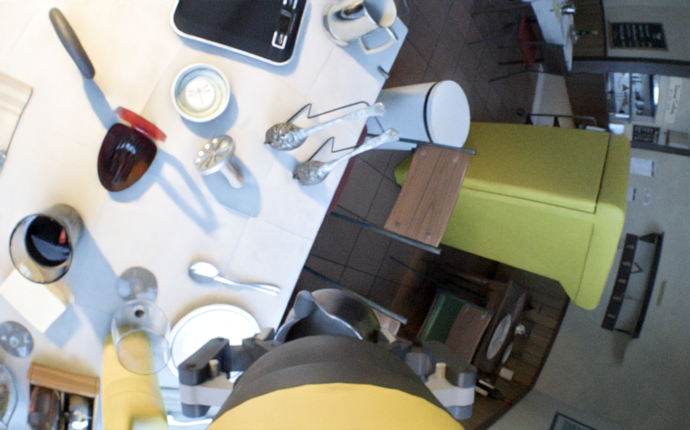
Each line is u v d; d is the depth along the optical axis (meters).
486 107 2.477
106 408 0.241
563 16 1.778
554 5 1.569
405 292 2.185
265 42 0.446
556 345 2.350
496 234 1.520
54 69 0.259
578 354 2.157
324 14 0.508
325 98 0.569
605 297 2.161
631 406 1.573
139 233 0.400
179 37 0.369
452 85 1.087
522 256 1.456
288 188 0.561
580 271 1.175
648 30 2.215
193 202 0.450
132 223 0.390
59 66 0.263
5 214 0.249
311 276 1.588
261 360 0.085
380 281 1.968
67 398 0.321
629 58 2.429
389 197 1.854
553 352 2.343
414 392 0.058
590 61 2.869
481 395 1.789
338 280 1.722
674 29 1.914
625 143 1.163
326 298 0.215
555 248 1.235
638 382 1.622
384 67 0.648
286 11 0.455
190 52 0.388
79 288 0.343
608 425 1.563
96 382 0.355
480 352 1.586
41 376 0.275
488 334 1.597
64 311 0.327
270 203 0.543
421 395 0.058
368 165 1.687
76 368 0.341
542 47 1.706
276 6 0.438
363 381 0.057
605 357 1.953
